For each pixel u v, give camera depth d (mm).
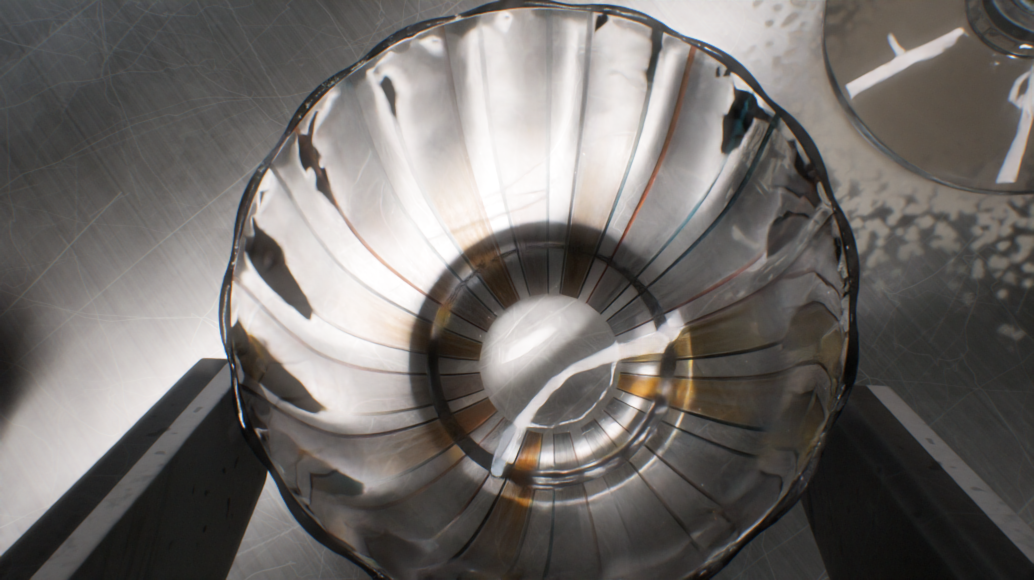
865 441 103
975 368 178
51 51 207
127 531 82
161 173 199
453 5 202
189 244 195
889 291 182
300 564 180
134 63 205
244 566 181
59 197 200
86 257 196
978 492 91
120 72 205
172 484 92
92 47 206
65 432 189
